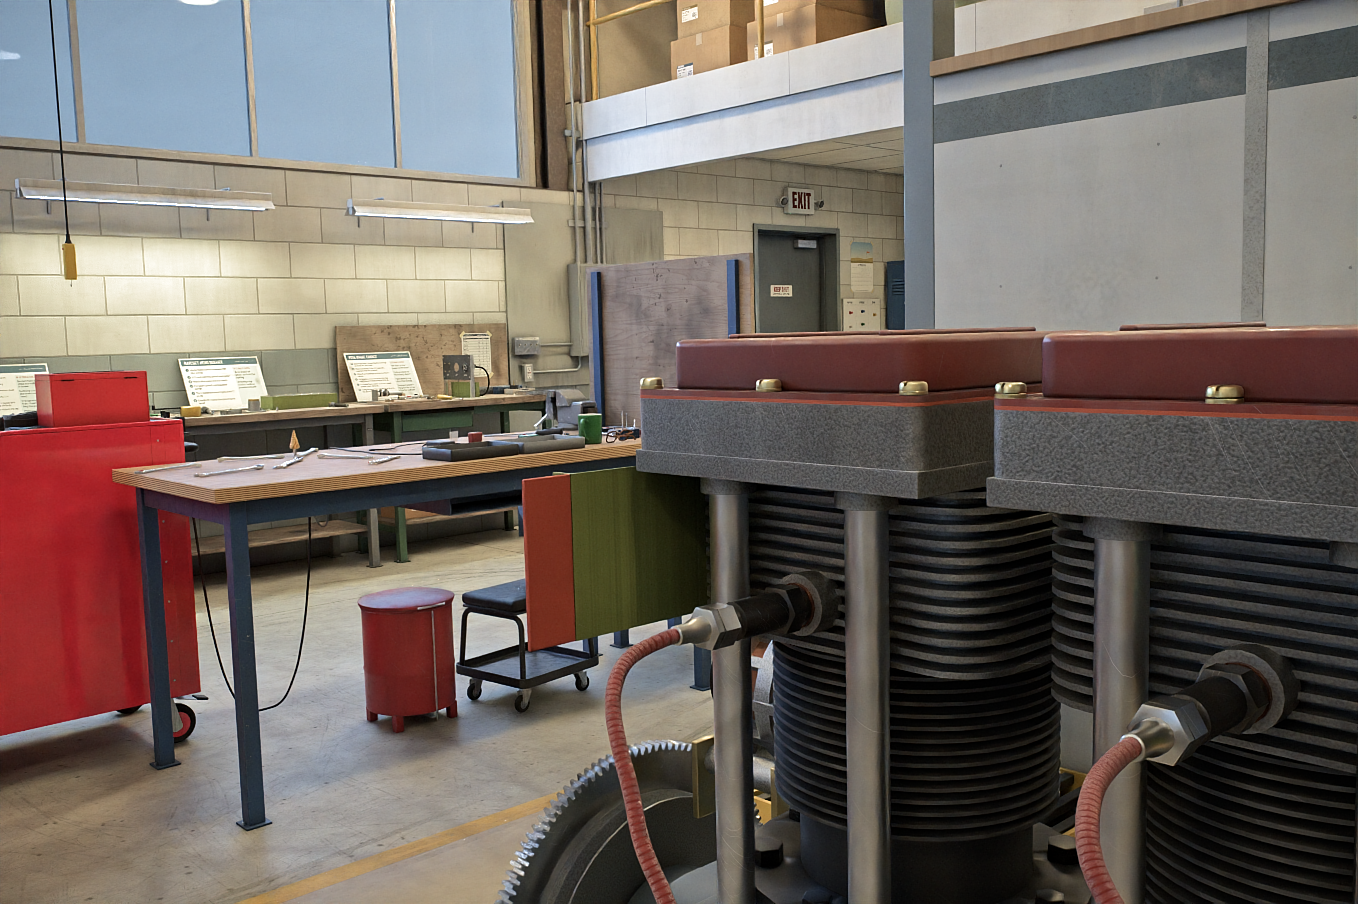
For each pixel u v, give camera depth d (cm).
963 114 308.2
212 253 655.1
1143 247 276.5
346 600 585.7
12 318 590.3
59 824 318.6
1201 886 49.5
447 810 321.1
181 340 646.4
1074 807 284.6
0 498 338.0
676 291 435.7
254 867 289.3
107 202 595.4
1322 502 39.9
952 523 56.4
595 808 84.5
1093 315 286.9
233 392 655.4
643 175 861.2
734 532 63.1
